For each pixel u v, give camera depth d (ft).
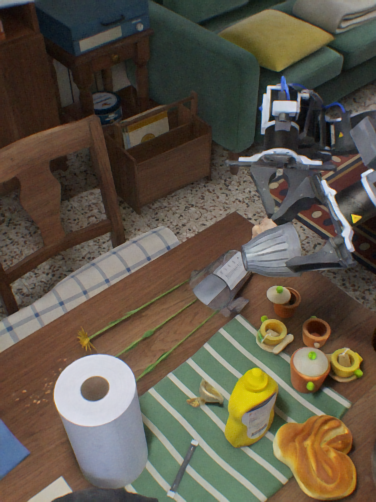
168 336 4.191
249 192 9.034
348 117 3.807
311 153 3.799
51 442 3.661
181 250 4.764
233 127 8.555
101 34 8.010
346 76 9.633
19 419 3.771
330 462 3.370
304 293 4.437
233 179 9.252
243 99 8.197
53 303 5.185
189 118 8.863
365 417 3.739
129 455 3.250
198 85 8.638
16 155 4.947
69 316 4.327
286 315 4.245
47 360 4.071
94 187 9.177
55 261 8.121
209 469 3.520
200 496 3.412
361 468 3.515
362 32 9.493
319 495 3.326
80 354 4.100
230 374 3.961
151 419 3.743
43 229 5.484
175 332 4.213
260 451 3.590
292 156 3.169
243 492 3.417
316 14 9.503
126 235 8.443
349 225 2.841
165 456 3.580
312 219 8.579
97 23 7.876
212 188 9.113
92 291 5.351
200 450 3.602
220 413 3.769
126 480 3.413
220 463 3.545
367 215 2.812
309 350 3.758
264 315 4.303
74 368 3.127
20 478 3.509
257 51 8.568
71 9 8.029
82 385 3.069
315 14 9.514
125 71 10.450
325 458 3.385
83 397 3.111
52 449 3.629
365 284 7.745
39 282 7.865
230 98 8.238
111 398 2.997
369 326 4.220
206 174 9.085
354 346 4.106
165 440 3.650
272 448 3.601
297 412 3.763
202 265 4.648
